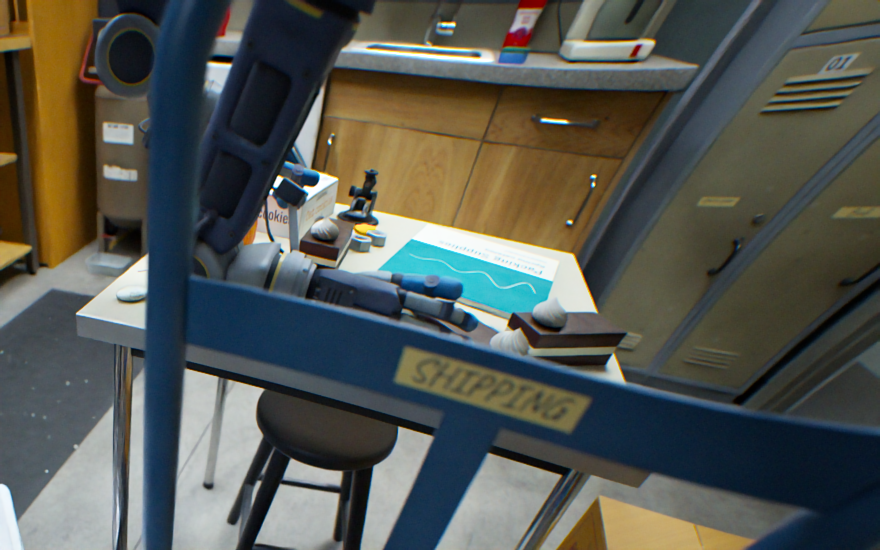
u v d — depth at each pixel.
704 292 1.739
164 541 0.431
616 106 1.441
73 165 2.344
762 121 1.479
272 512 1.465
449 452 0.295
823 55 1.398
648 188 1.754
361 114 1.678
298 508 1.478
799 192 1.538
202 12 0.202
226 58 1.801
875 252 1.573
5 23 1.776
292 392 0.631
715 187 1.578
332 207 0.897
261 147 0.385
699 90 1.679
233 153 0.395
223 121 0.381
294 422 0.988
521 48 1.455
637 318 1.858
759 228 1.603
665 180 1.661
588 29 1.561
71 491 1.498
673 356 1.888
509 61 1.457
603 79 1.393
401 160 1.721
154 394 0.337
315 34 0.323
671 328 1.836
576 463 0.504
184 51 0.210
